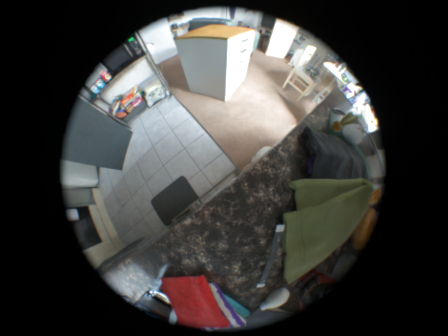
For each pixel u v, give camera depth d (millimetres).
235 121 1123
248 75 1293
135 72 716
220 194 108
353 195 70
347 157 85
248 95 1202
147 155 1052
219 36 406
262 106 1172
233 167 1035
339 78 456
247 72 1310
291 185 106
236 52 611
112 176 1002
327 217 78
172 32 955
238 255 95
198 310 55
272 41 1096
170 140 1081
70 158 316
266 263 90
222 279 89
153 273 86
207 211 104
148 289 77
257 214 104
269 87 1250
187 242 98
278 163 113
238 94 1201
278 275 88
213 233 100
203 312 53
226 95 1070
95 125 523
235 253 96
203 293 68
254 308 74
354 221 66
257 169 112
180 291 74
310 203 93
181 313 52
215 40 439
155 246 95
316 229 82
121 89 755
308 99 1250
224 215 104
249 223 102
